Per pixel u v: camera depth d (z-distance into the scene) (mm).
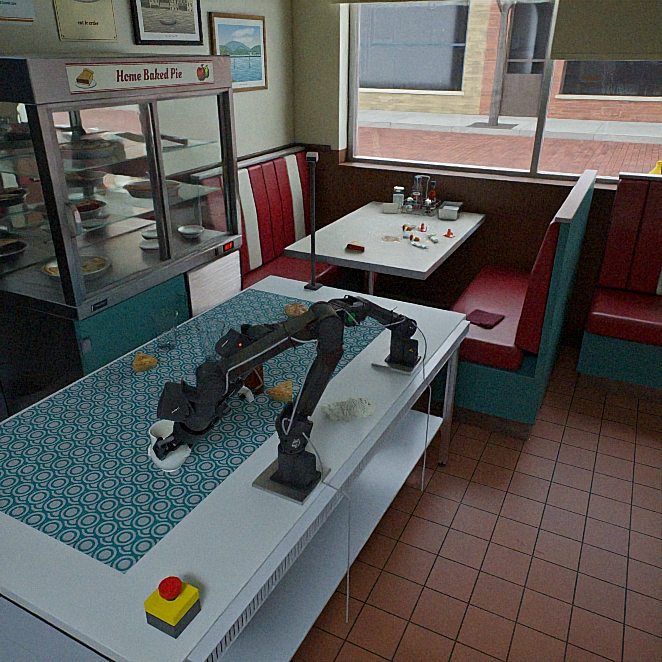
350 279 3975
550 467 2622
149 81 2059
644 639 1875
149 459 1506
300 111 3891
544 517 2345
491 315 2922
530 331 2573
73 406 1725
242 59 3309
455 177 3584
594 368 3139
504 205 3538
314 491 1402
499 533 2266
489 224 3620
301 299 2458
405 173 3733
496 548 2199
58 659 1557
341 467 1489
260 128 3612
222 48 3142
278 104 3737
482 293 3224
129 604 1121
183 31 2869
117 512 1337
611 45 2962
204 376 1234
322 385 1326
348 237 3129
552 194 3397
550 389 3216
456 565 2126
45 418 1670
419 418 2552
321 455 1525
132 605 1119
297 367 1938
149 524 1304
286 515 1331
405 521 2319
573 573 2101
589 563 2142
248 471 1467
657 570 2118
